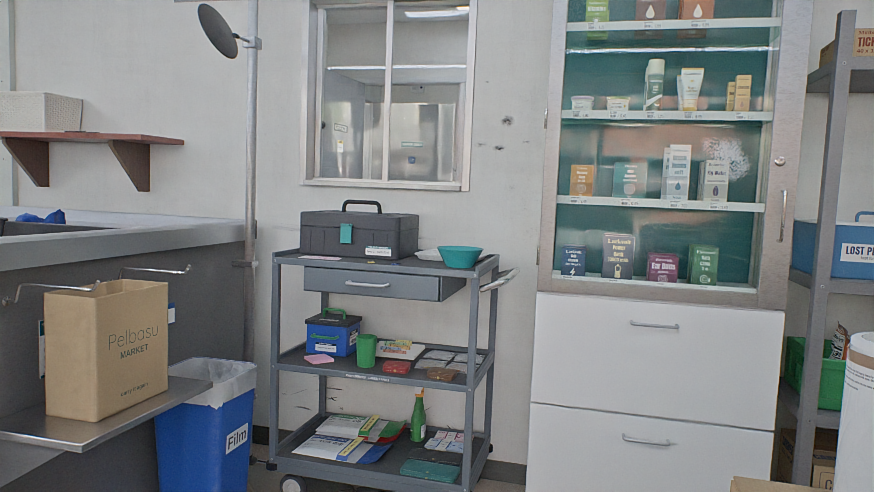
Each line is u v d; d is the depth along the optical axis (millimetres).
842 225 1767
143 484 2011
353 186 2443
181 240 2057
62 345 1504
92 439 1405
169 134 2664
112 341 1536
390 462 2139
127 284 1762
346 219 2151
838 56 1674
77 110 2731
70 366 1503
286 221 2560
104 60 2716
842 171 2046
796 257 1969
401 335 2474
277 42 2507
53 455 1421
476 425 2426
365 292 2007
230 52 2169
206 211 2649
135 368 1620
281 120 2530
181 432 1924
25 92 2564
